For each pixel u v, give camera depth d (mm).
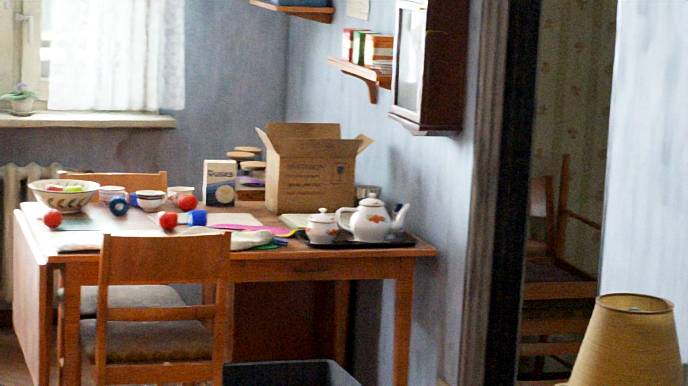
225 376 5191
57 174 6131
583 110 5696
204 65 6410
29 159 6260
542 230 5735
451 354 4716
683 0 3356
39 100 6345
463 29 4568
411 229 5057
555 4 5585
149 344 4535
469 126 4570
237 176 5666
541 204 5626
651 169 3506
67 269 4462
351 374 5685
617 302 3271
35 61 6310
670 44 3415
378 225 4748
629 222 3610
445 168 4760
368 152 5482
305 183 5133
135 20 6405
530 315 5190
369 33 5179
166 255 4337
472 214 4554
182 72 6176
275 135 5281
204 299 5944
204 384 5080
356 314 5624
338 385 5196
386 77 4899
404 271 4784
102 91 6047
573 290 5192
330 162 5143
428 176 4903
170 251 4336
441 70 4571
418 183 4992
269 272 4658
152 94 6114
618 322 3120
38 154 6268
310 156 5112
